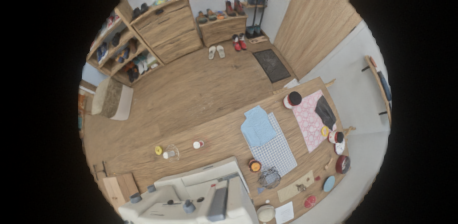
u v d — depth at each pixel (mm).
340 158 362
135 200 128
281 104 455
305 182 359
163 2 533
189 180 294
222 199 150
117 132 1081
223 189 190
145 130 1124
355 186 219
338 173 357
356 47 373
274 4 932
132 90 1259
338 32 465
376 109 343
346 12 272
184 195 275
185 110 1206
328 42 628
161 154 388
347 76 586
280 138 416
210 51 1422
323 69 848
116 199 178
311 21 661
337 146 387
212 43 1399
